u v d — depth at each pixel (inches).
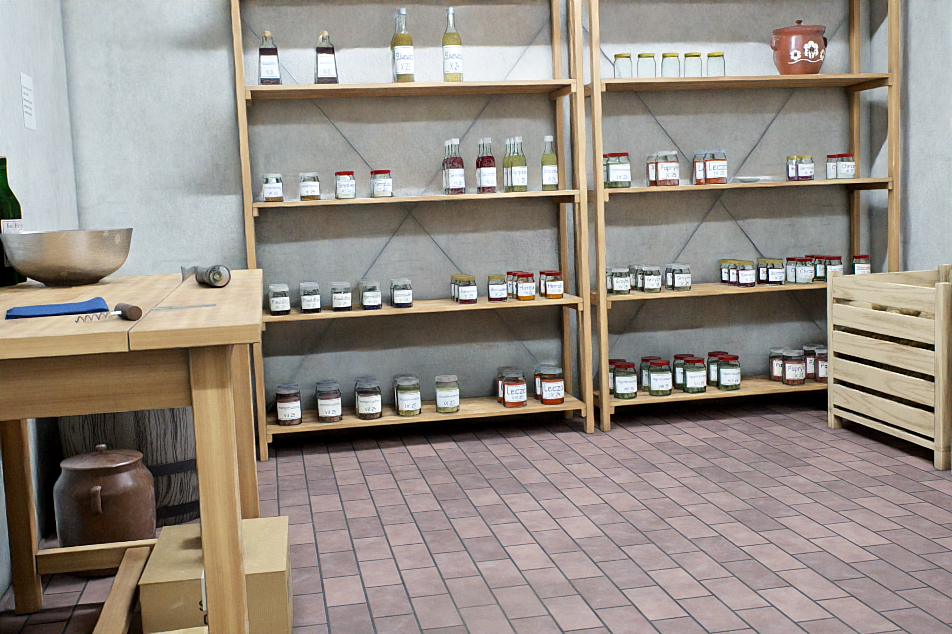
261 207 154.18
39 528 123.61
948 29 163.82
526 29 172.87
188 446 125.92
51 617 99.49
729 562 106.63
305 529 123.43
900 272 163.93
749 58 180.84
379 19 168.13
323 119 167.94
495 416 178.24
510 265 176.20
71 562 101.16
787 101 182.95
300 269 169.53
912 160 174.95
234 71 164.59
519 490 136.16
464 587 102.78
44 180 138.73
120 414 122.32
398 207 171.62
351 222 170.38
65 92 157.85
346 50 167.60
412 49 157.76
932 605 93.68
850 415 158.04
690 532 116.52
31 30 136.47
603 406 167.26
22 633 95.93
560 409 166.05
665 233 180.96
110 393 56.65
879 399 150.17
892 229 174.34
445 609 97.43
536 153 175.21
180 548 93.47
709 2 178.49
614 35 175.84
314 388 171.83
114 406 56.75
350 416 164.72
